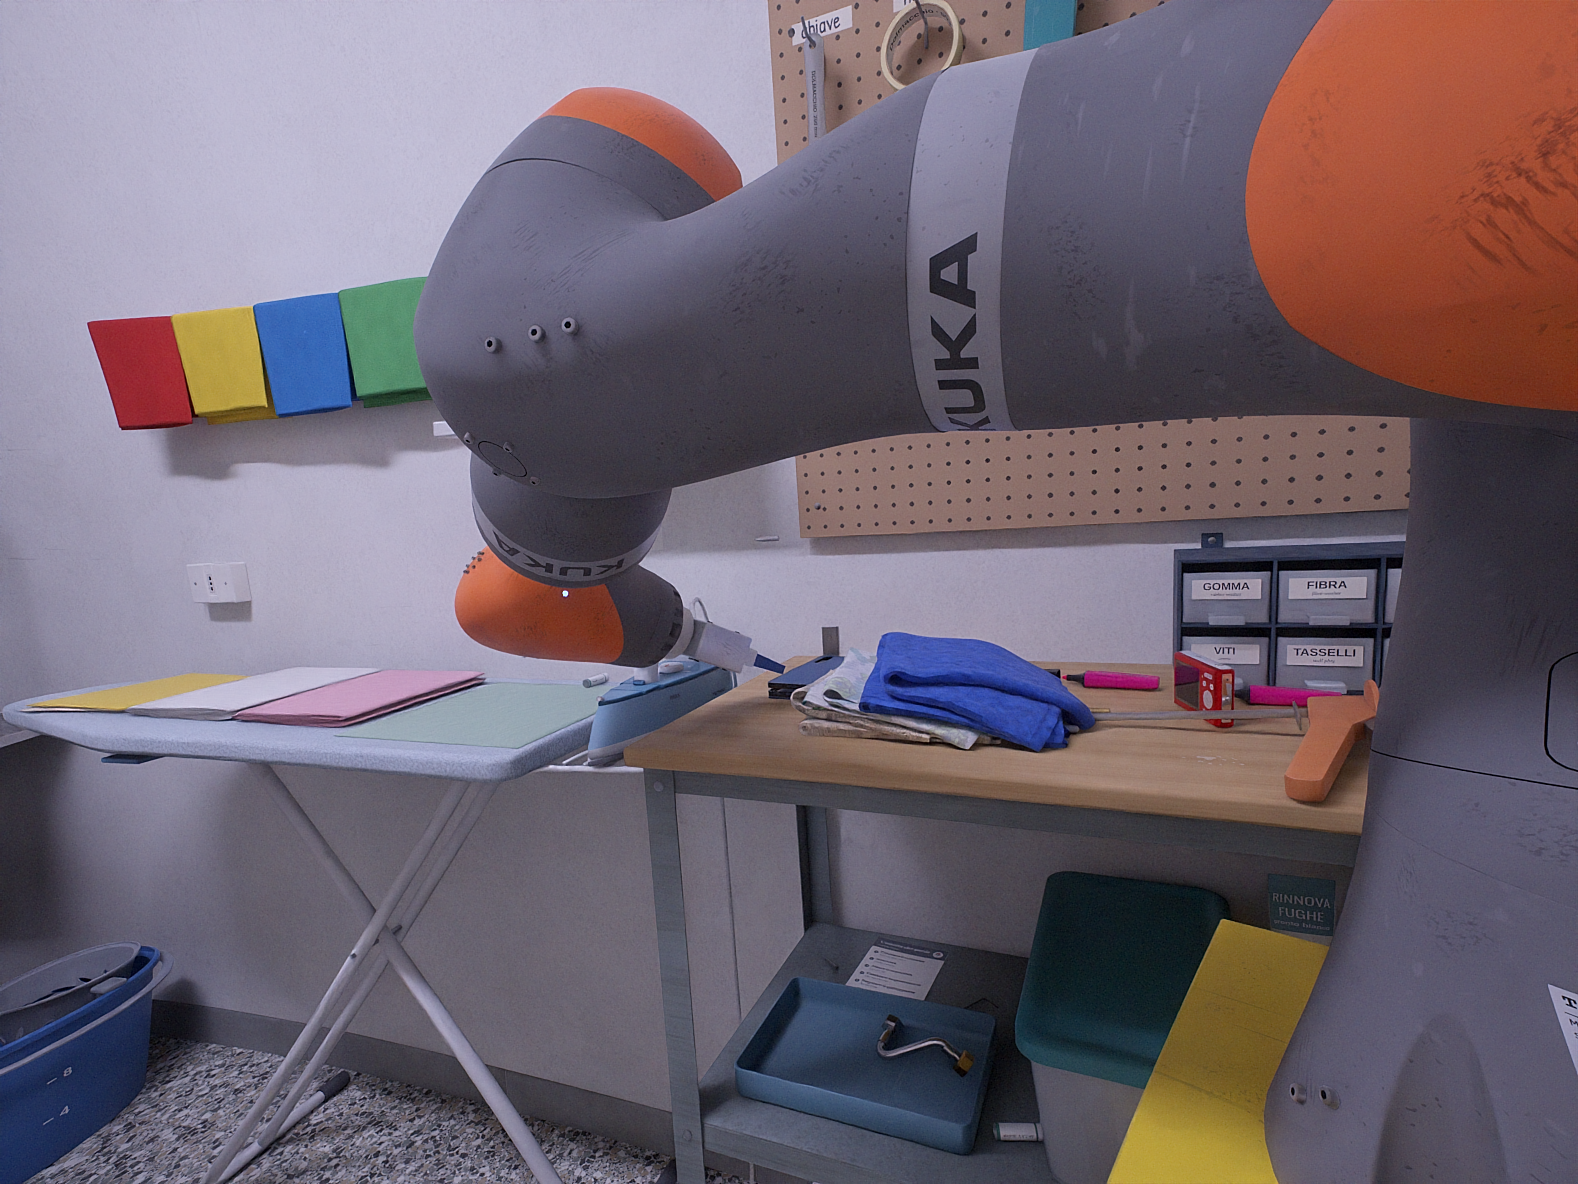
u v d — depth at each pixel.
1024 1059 0.958
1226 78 0.242
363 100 1.367
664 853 0.853
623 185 0.367
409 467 1.469
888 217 0.294
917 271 0.295
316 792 1.712
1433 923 0.289
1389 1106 0.304
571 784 1.453
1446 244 0.214
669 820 0.843
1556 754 0.265
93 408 1.745
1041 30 0.924
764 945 1.352
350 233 1.426
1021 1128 0.845
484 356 0.343
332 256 1.450
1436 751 0.292
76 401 1.757
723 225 0.316
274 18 1.399
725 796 0.816
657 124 0.392
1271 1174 0.358
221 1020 1.936
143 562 1.785
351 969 1.329
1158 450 0.986
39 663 1.962
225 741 1.132
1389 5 0.220
